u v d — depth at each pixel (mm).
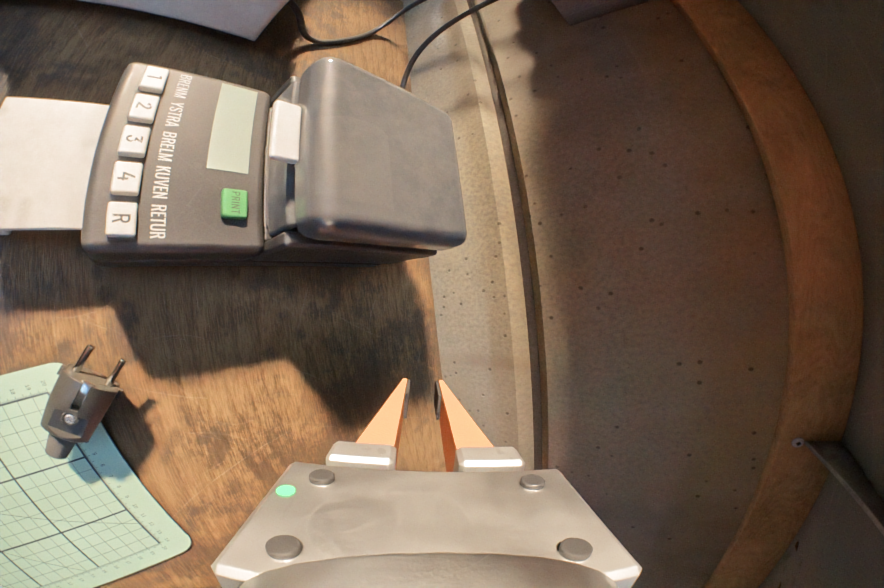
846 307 119
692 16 136
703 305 198
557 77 241
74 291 117
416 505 56
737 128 161
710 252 191
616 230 234
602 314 248
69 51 81
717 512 178
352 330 263
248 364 194
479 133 304
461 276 337
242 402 187
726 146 170
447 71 320
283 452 203
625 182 224
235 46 174
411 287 321
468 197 322
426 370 329
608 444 247
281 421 206
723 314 189
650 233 218
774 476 141
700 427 198
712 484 186
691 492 196
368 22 284
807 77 95
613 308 242
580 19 205
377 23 296
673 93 184
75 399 93
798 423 136
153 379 147
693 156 187
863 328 110
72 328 115
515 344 305
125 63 115
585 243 252
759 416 169
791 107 119
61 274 111
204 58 158
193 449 156
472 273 328
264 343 205
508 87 275
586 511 53
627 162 220
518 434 307
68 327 113
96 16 82
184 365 162
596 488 253
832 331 126
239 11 135
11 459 69
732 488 174
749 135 157
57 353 106
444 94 327
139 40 116
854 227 110
